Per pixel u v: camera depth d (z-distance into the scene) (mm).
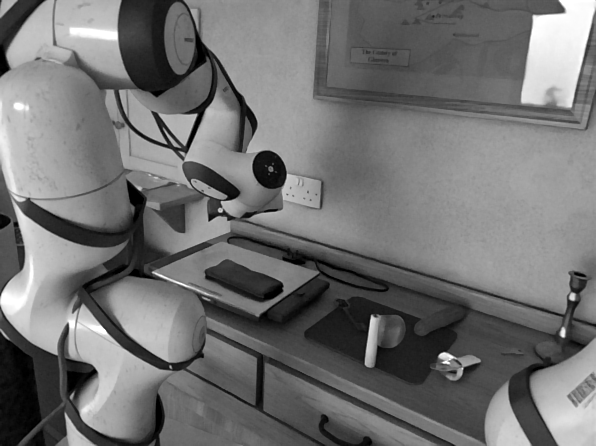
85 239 471
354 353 988
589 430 373
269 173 831
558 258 1090
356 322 1103
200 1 1495
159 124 782
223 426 1182
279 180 841
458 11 1073
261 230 1532
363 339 1038
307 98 1361
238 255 1348
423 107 1161
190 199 1642
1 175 2253
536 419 403
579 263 1068
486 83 1076
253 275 1193
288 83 1385
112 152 474
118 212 497
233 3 1427
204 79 667
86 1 444
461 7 1068
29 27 454
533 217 1099
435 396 882
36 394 1433
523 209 1107
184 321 541
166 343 528
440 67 1124
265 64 1414
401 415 858
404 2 1135
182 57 476
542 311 1114
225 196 866
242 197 877
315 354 986
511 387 438
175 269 1243
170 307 541
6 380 1301
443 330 1090
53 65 436
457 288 1207
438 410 847
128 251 673
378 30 1186
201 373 1179
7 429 1335
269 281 1171
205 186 852
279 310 1078
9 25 449
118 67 461
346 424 950
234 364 1100
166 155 1771
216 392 1161
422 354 997
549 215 1079
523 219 1112
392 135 1244
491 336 1085
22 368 1342
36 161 430
